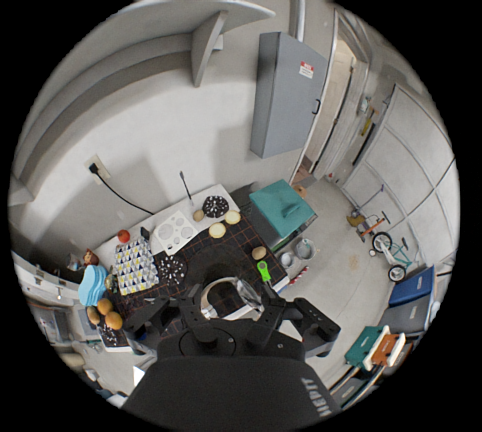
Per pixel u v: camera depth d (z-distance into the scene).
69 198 0.226
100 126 0.196
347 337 0.615
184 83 0.263
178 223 0.512
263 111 0.429
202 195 0.592
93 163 0.243
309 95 0.389
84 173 0.240
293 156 0.938
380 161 0.947
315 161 1.755
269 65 0.261
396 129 0.486
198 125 0.414
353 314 0.776
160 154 0.416
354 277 1.042
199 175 0.610
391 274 0.895
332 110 1.057
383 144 0.792
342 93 0.773
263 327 0.053
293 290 1.063
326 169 1.790
